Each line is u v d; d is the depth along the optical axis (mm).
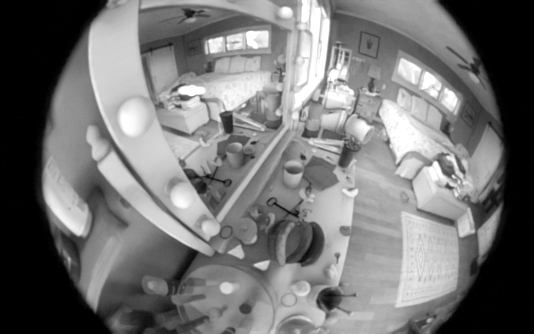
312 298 254
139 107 86
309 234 391
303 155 747
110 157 88
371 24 1506
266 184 614
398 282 673
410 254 840
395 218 1193
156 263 234
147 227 214
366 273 838
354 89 2826
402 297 527
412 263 758
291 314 261
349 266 915
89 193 82
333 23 1911
